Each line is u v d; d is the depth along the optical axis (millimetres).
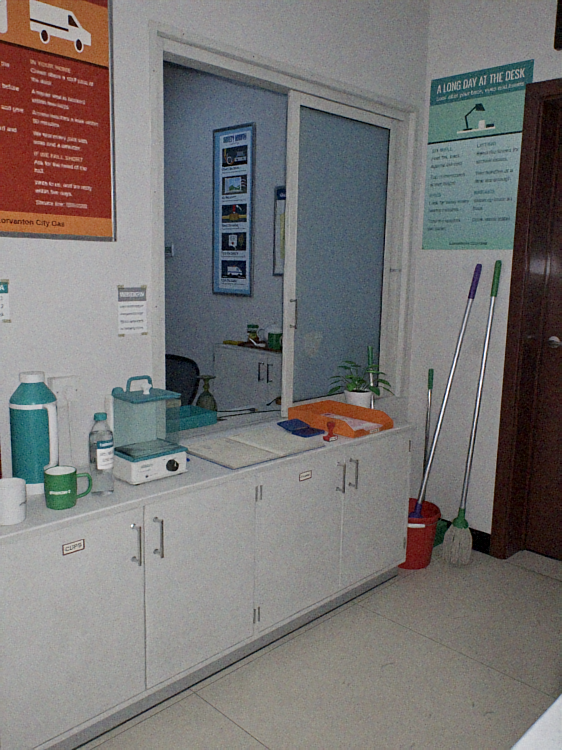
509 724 1931
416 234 3173
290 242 2625
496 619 2509
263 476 2121
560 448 2972
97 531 1709
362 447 2481
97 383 2058
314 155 2670
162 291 2214
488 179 2891
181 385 3072
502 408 2943
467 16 2891
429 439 3249
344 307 2930
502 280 2899
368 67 2767
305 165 2641
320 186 2719
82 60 1877
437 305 3142
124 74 1985
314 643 2323
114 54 1954
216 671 2140
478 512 3098
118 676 1818
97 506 1712
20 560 1569
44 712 1669
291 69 2451
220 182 4514
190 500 1918
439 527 3154
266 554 2180
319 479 2325
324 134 2695
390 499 2662
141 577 1829
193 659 2009
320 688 2077
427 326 3193
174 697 2019
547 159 2792
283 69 2423
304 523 2298
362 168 2893
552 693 2077
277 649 2282
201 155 4643
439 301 3132
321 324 2836
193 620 1988
